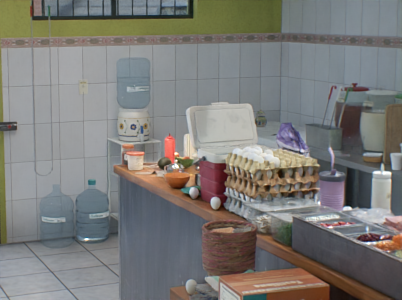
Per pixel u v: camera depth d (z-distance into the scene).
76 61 6.573
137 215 4.460
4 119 6.431
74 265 5.975
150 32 6.765
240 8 7.021
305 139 6.149
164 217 4.110
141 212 4.401
